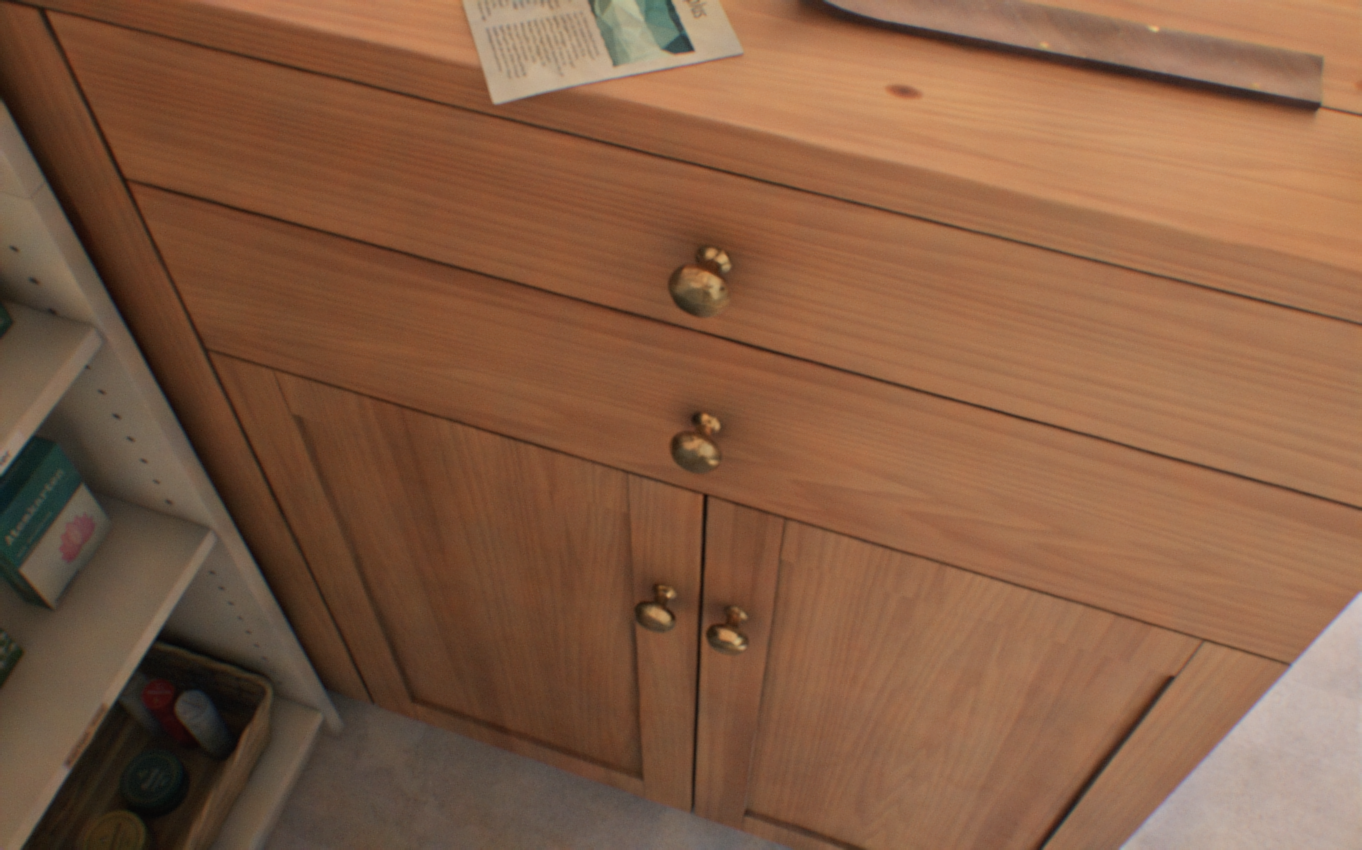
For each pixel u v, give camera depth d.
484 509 1.016
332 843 1.472
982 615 0.875
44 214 0.819
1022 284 0.619
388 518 1.090
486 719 1.419
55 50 0.725
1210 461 0.674
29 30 0.719
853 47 0.631
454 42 0.634
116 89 0.735
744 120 0.601
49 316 0.912
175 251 0.851
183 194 0.799
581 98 0.617
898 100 0.609
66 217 0.863
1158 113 0.603
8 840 0.979
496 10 0.647
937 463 0.755
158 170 0.784
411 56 0.632
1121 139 0.593
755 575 0.937
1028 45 0.622
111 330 0.916
